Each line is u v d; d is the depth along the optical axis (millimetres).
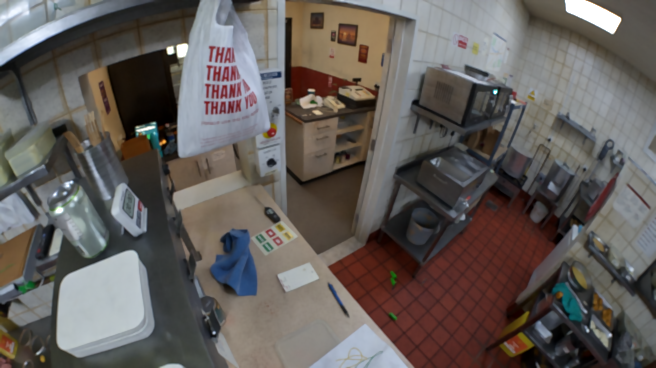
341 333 640
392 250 2349
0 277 333
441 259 2257
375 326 656
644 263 484
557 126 2234
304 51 4377
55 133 486
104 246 278
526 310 1534
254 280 763
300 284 758
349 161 3371
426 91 1352
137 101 1896
